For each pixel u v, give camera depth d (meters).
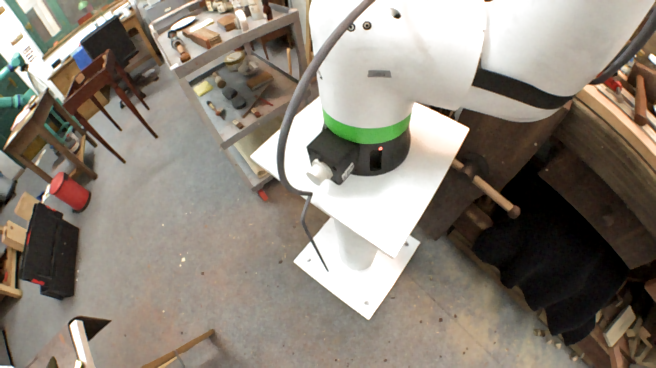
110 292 0.978
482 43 0.164
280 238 1.130
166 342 0.862
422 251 1.051
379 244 0.310
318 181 0.318
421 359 0.808
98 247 1.129
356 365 0.819
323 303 0.962
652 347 0.337
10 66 0.820
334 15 0.192
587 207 0.411
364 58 0.208
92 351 0.777
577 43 0.102
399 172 0.367
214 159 1.422
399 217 0.328
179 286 1.013
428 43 0.180
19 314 0.785
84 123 1.075
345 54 0.212
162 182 1.361
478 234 0.820
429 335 0.857
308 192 0.316
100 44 1.307
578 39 0.099
